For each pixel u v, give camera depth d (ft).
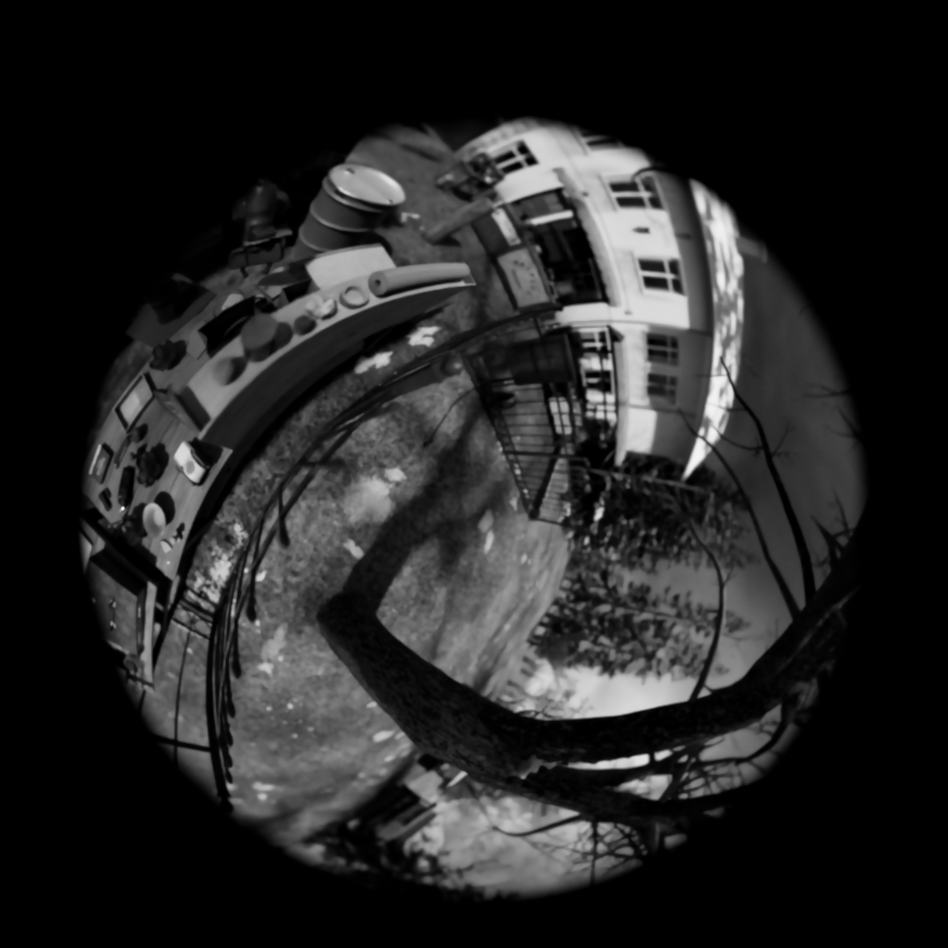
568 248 3.910
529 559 19.061
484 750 1.729
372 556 5.963
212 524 1.911
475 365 8.080
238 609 0.848
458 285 1.683
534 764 1.358
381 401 1.886
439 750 1.790
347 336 1.485
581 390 17.207
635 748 0.872
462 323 6.738
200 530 1.213
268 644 2.903
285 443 3.317
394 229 2.157
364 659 3.412
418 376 1.672
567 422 15.573
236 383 0.562
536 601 28.525
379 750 6.018
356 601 5.215
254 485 2.831
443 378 1.624
